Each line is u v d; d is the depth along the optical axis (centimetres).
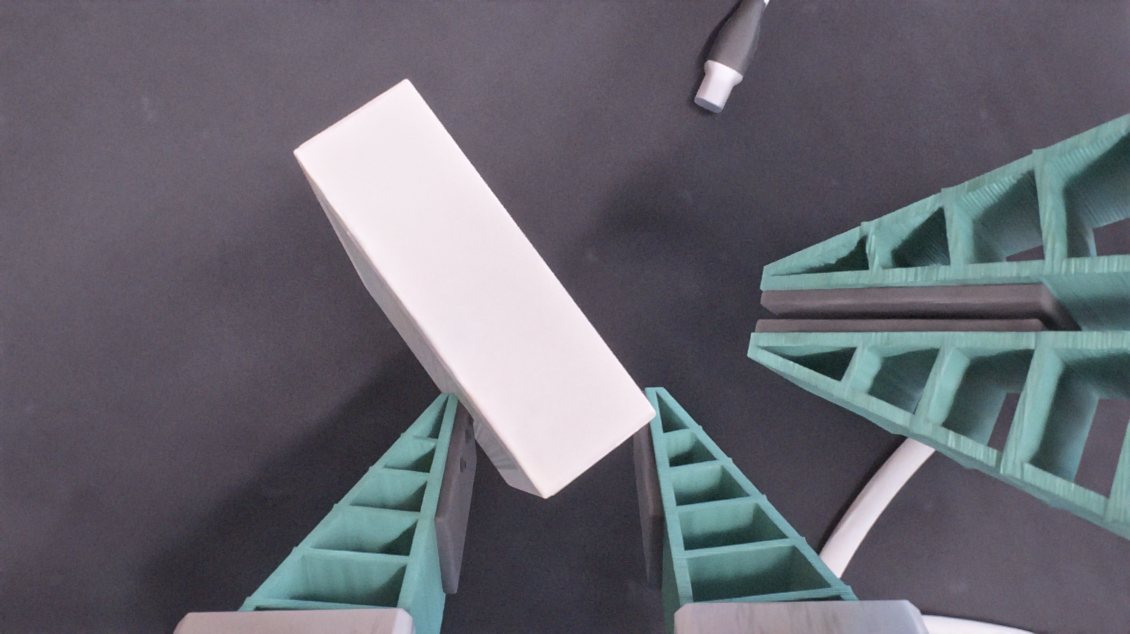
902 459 21.0
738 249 22.2
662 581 12.6
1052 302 8.9
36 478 19.6
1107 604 21.4
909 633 9.4
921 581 21.1
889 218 10.0
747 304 21.9
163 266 20.7
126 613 19.2
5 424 19.7
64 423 19.8
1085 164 9.0
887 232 10.1
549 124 22.3
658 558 12.3
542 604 20.1
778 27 23.4
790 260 10.8
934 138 23.3
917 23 23.9
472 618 19.9
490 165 21.9
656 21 23.1
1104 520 7.5
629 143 22.4
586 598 20.2
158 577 19.4
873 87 23.4
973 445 8.5
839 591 10.3
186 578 19.5
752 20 22.5
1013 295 8.9
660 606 20.4
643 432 13.7
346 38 22.2
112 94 21.3
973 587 21.2
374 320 20.9
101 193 20.9
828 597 10.3
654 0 23.2
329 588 11.5
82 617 19.1
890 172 23.0
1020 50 24.0
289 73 21.9
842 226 22.6
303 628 9.8
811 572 10.8
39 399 19.9
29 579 19.2
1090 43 24.3
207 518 19.8
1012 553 21.4
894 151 23.1
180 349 20.4
